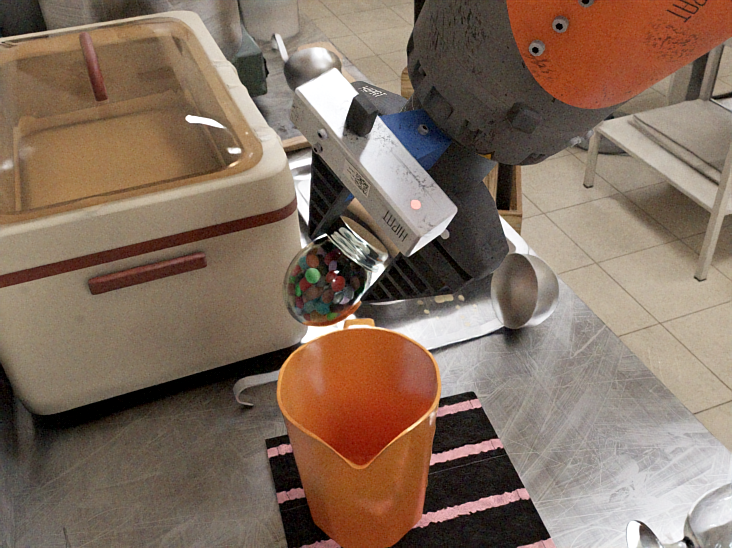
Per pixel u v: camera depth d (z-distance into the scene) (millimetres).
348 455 694
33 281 651
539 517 646
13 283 644
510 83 336
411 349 612
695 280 2279
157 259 682
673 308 2185
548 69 324
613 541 630
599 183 2722
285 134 1211
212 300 728
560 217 2566
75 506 678
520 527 639
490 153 370
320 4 4313
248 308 748
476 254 421
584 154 2886
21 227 625
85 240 647
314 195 494
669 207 2585
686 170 2312
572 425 726
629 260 2367
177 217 666
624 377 772
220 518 662
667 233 2470
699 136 2430
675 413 733
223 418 751
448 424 729
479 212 424
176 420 752
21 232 626
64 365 709
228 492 683
